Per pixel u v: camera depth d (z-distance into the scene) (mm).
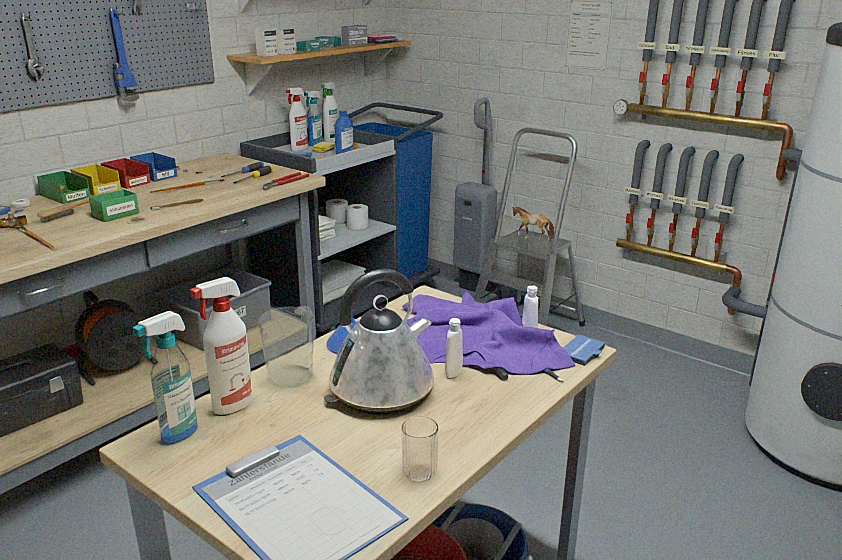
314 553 1147
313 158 3078
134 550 2305
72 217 2495
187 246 2599
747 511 2474
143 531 1455
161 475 1326
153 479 1316
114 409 2590
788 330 2526
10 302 2162
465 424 1473
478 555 2070
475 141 3825
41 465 2391
